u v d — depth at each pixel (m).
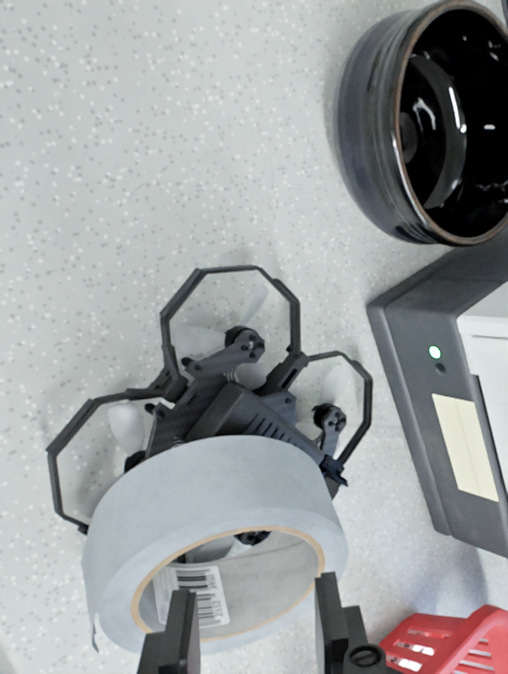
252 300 0.380
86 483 0.364
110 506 0.332
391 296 0.466
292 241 0.424
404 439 0.522
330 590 0.240
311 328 0.445
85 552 0.353
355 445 0.463
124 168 0.352
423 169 0.469
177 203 0.372
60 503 0.342
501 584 0.647
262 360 0.423
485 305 0.416
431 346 0.440
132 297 0.364
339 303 0.457
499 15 0.519
